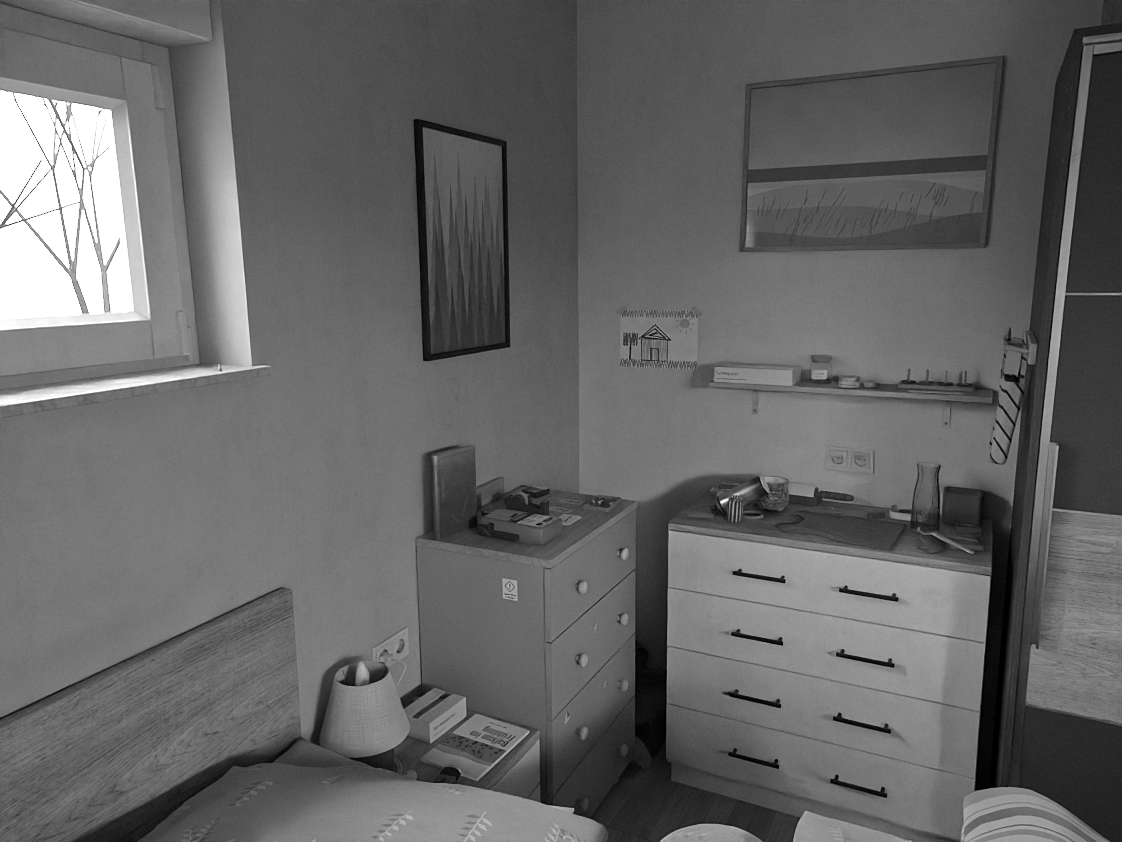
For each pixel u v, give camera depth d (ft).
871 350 8.957
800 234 9.055
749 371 9.055
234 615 5.723
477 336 8.339
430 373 7.723
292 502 6.283
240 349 5.860
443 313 7.788
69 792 4.762
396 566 7.484
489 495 8.697
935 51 8.242
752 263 9.362
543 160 9.337
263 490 6.019
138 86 5.421
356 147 6.621
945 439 8.783
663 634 10.654
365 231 6.784
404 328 7.329
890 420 8.992
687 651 8.845
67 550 4.767
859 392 8.548
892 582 7.779
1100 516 6.471
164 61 5.640
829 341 9.134
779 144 8.997
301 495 6.361
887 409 8.986
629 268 10.023
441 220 7.654
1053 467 6.451
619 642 8.661
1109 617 6.563
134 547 5.138
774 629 8.370
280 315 6.039
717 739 8.862
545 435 9.876
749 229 9.287
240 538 5.866
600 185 10.011
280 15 5.853
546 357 9.751
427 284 7.479
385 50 6.849
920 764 7.954
